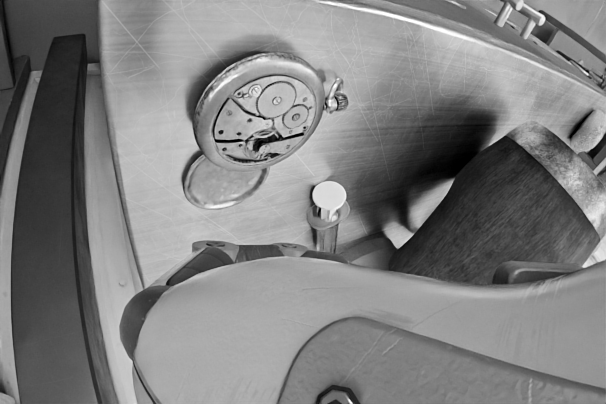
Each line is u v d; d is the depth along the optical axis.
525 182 0.189
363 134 0.166
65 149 0.453
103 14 0.069
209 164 0.131
